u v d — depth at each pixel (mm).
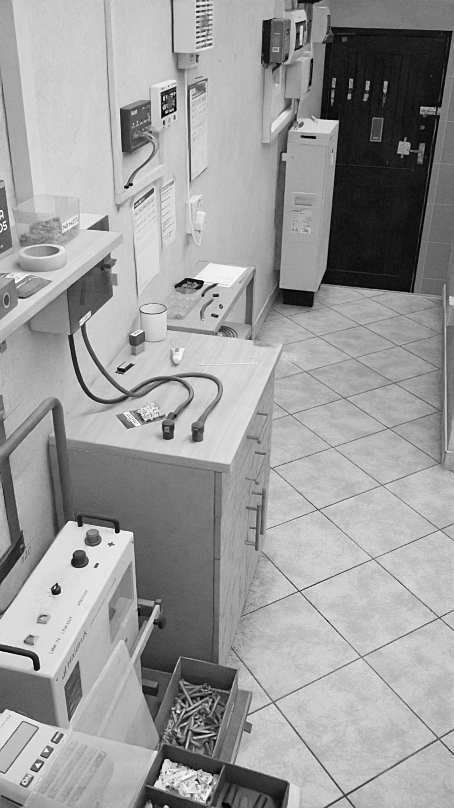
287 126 4432
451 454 3141
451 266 4506
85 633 1474
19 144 1453
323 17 4781
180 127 2482
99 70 1815
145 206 2251
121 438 1770
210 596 1899
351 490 3035
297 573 2608
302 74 4172
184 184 2609
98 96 1830
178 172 2524
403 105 5646
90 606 1491
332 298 4844
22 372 1641
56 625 1445
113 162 1967
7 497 1641
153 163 2275
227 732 1885
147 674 2037
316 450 3287
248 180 3609
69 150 1716
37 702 1385
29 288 1196
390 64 5535
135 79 2042
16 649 1342
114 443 1751
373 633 2376
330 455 3255
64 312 1601
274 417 3527
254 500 2240
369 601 2497
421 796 1904
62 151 1683
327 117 5798
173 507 1788
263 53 3519
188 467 1720
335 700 2153
